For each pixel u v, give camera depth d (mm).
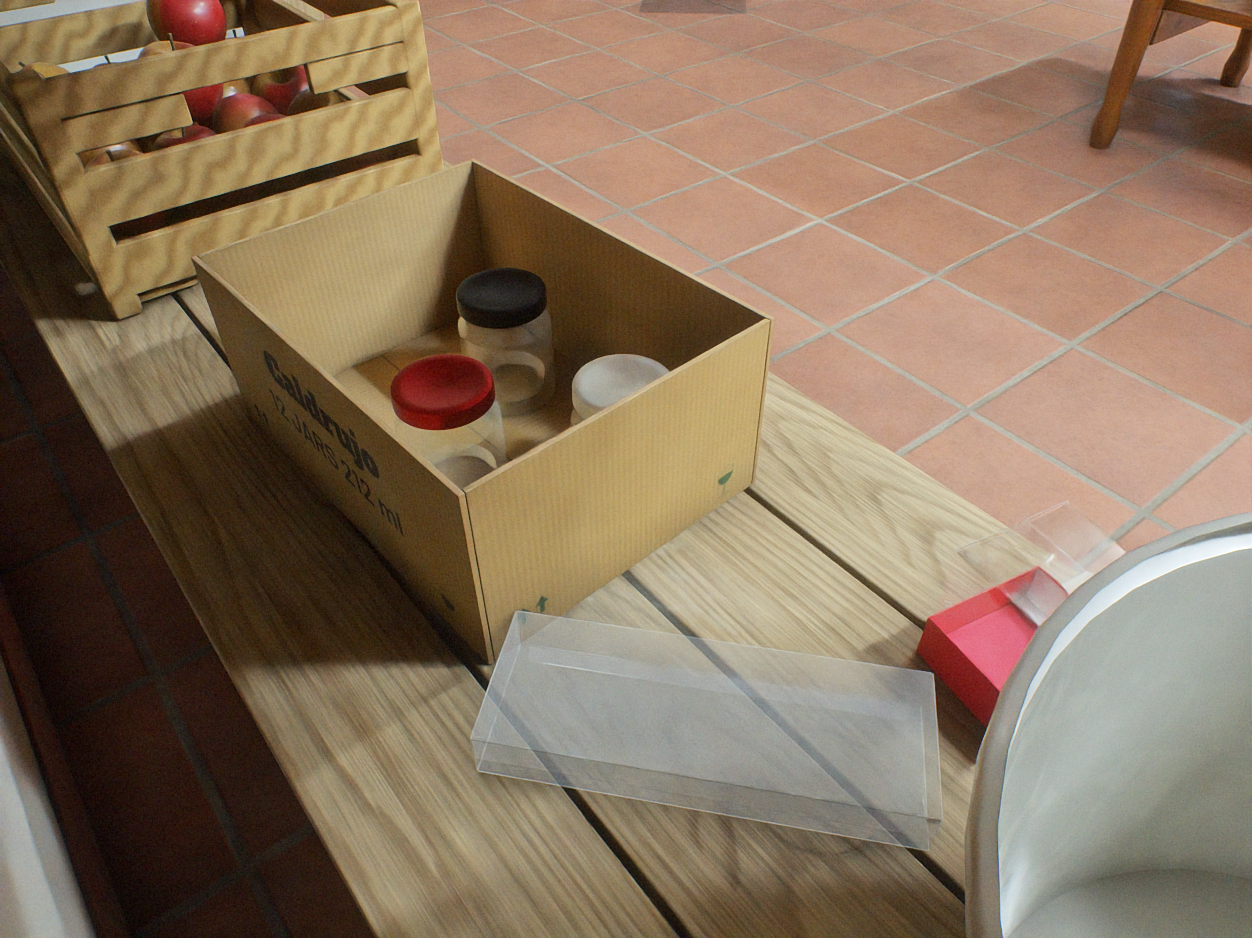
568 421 656
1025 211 1329
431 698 490
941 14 2028
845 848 427
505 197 676
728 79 1737
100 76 662
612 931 401
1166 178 1407
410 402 532
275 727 477
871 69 1772
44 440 961
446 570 482
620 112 1619
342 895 610
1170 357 1058
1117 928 394
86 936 505
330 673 502
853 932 400
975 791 233
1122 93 1428
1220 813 389
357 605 537
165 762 683
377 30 768
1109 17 2004
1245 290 1165
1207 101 1639
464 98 1673
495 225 705
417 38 792
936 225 1300
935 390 1015
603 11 2061
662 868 421
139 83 680
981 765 237
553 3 2109
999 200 1356
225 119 872
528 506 457
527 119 1598
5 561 834
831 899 410
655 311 603
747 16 2026
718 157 1475
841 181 1407
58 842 552
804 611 532
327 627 525
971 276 1195
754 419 569
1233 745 366
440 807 444
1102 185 1391
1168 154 1472
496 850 428
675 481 542
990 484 901
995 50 1848
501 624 493
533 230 668
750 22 1994
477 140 1532
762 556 564
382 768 459
